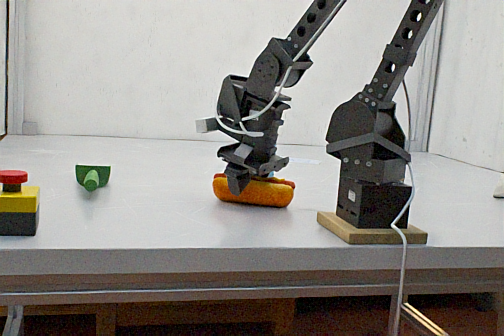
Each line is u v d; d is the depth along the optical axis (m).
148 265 0.796
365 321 2.577
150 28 1.876
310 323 2.515
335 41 2.036
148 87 1.904
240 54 1.963
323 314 2.621
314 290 0.876
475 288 0.948
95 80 1.868
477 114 1.884
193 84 1.950
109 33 1.854
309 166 1.599
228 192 1.084
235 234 0.890
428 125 2.129
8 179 0.800
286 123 2.050
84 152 1.547
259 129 1.039
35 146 1.585
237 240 0.859
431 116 2.147
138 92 1.900
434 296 2.949
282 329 2.373
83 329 2.302
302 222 0.992
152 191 1.142
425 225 1.036
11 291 0.774
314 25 0.970
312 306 2.701
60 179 1.188
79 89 1.858
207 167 1.461
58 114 1.845
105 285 0.806
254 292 0.853
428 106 2.116
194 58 1.937
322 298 2.807
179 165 1.459
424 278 0.933
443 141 2.069
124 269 0.789
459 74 1.982
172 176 1.310
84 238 0.814
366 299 2.835
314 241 0.884
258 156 1.055
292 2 1.982
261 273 0.850
